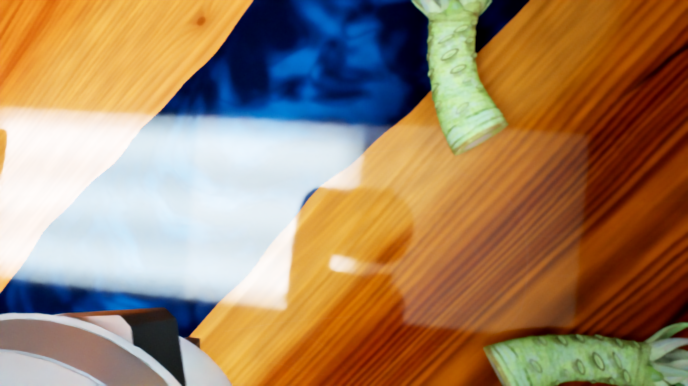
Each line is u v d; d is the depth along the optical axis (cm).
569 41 56.2
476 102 55.2
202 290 63.7
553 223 56.7
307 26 61.0
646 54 54.9
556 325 56.9
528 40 56.9
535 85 56.8
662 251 55.0
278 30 61.5
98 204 65.9
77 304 66.6
